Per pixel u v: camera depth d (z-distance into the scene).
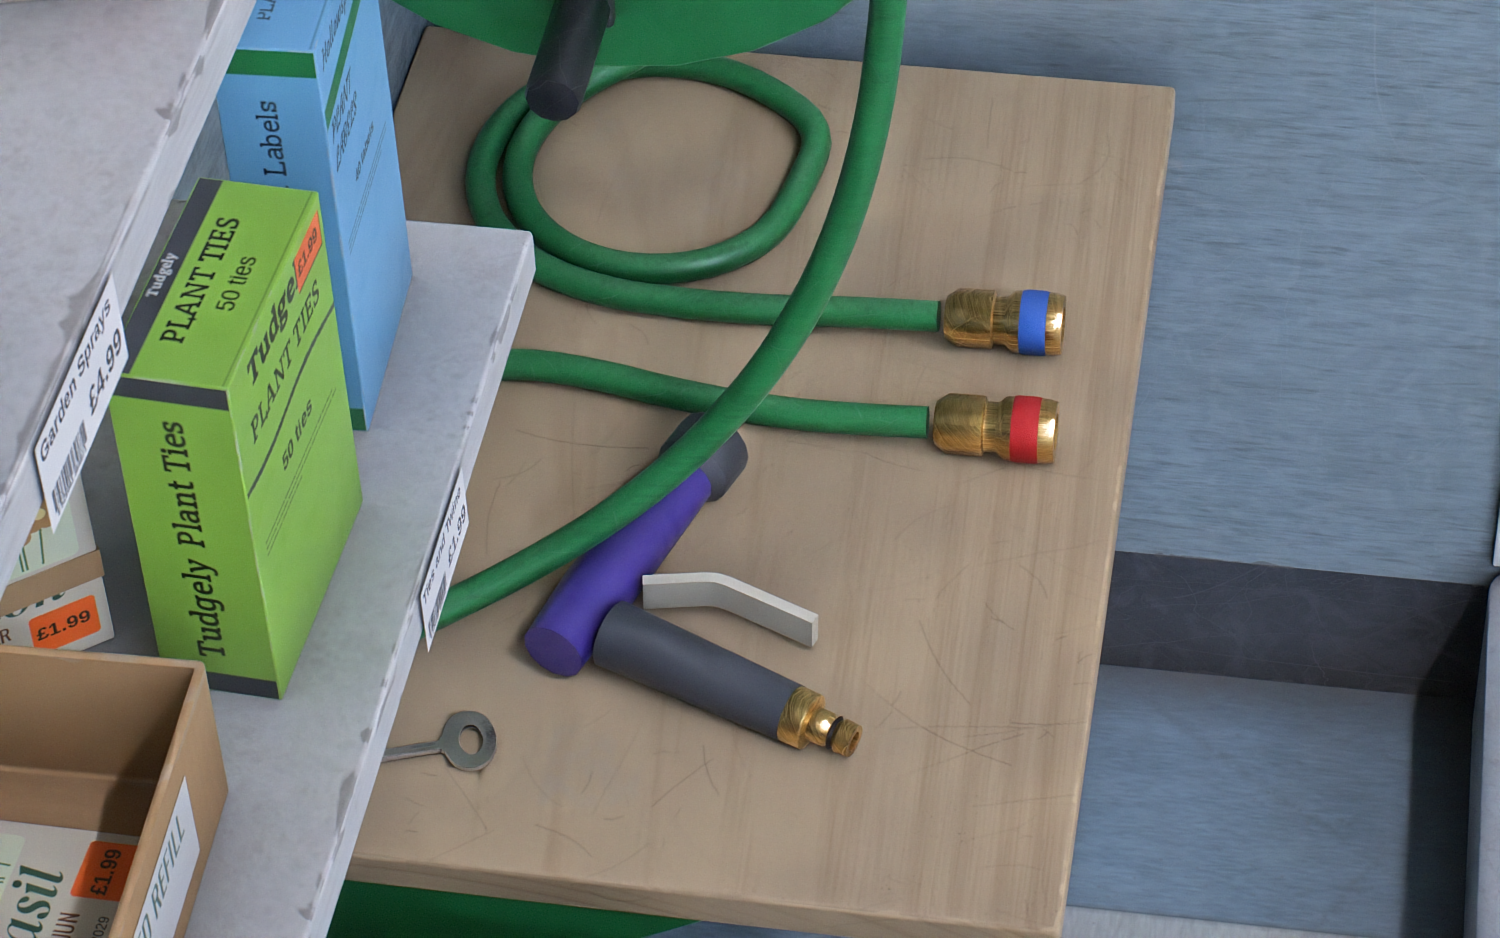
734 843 1.793
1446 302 2.307
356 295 1.302
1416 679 2.517
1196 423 2.402
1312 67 2.211
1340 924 2.384
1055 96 2.203
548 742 1.842
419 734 1.848
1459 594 2.462
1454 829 2.440
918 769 1.824
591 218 2.132
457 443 1.327
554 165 2.167
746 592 1.880
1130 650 2.542
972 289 2.041
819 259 1.793
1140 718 2.517
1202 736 2.504
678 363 2.042
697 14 1.680
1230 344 2.356
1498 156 2.231
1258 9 2.190
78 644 1.254
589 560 1.883
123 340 0.940
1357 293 2.314
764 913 1.772
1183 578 2.491
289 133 1.249
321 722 1.231
